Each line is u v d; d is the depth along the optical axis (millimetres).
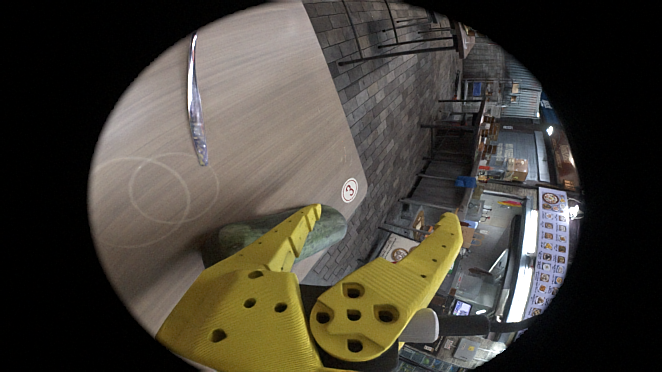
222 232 136
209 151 140
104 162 92
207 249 131
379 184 2286
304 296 58
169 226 129
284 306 51
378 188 2291
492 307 6164
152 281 125
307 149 216
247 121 156
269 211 196
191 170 133
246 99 150
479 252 7509
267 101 165
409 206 3538
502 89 5025
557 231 3495
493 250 6912
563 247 3224
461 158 3436
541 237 3543
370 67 1593
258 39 141
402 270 58
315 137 221
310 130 213
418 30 2220
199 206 143
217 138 142
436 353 2816
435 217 3008
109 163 94
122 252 108
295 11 155
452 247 78
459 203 2766
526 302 2854
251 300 51
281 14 146
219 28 115
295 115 192
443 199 2896
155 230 123
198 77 119
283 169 197
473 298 6408
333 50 1219
